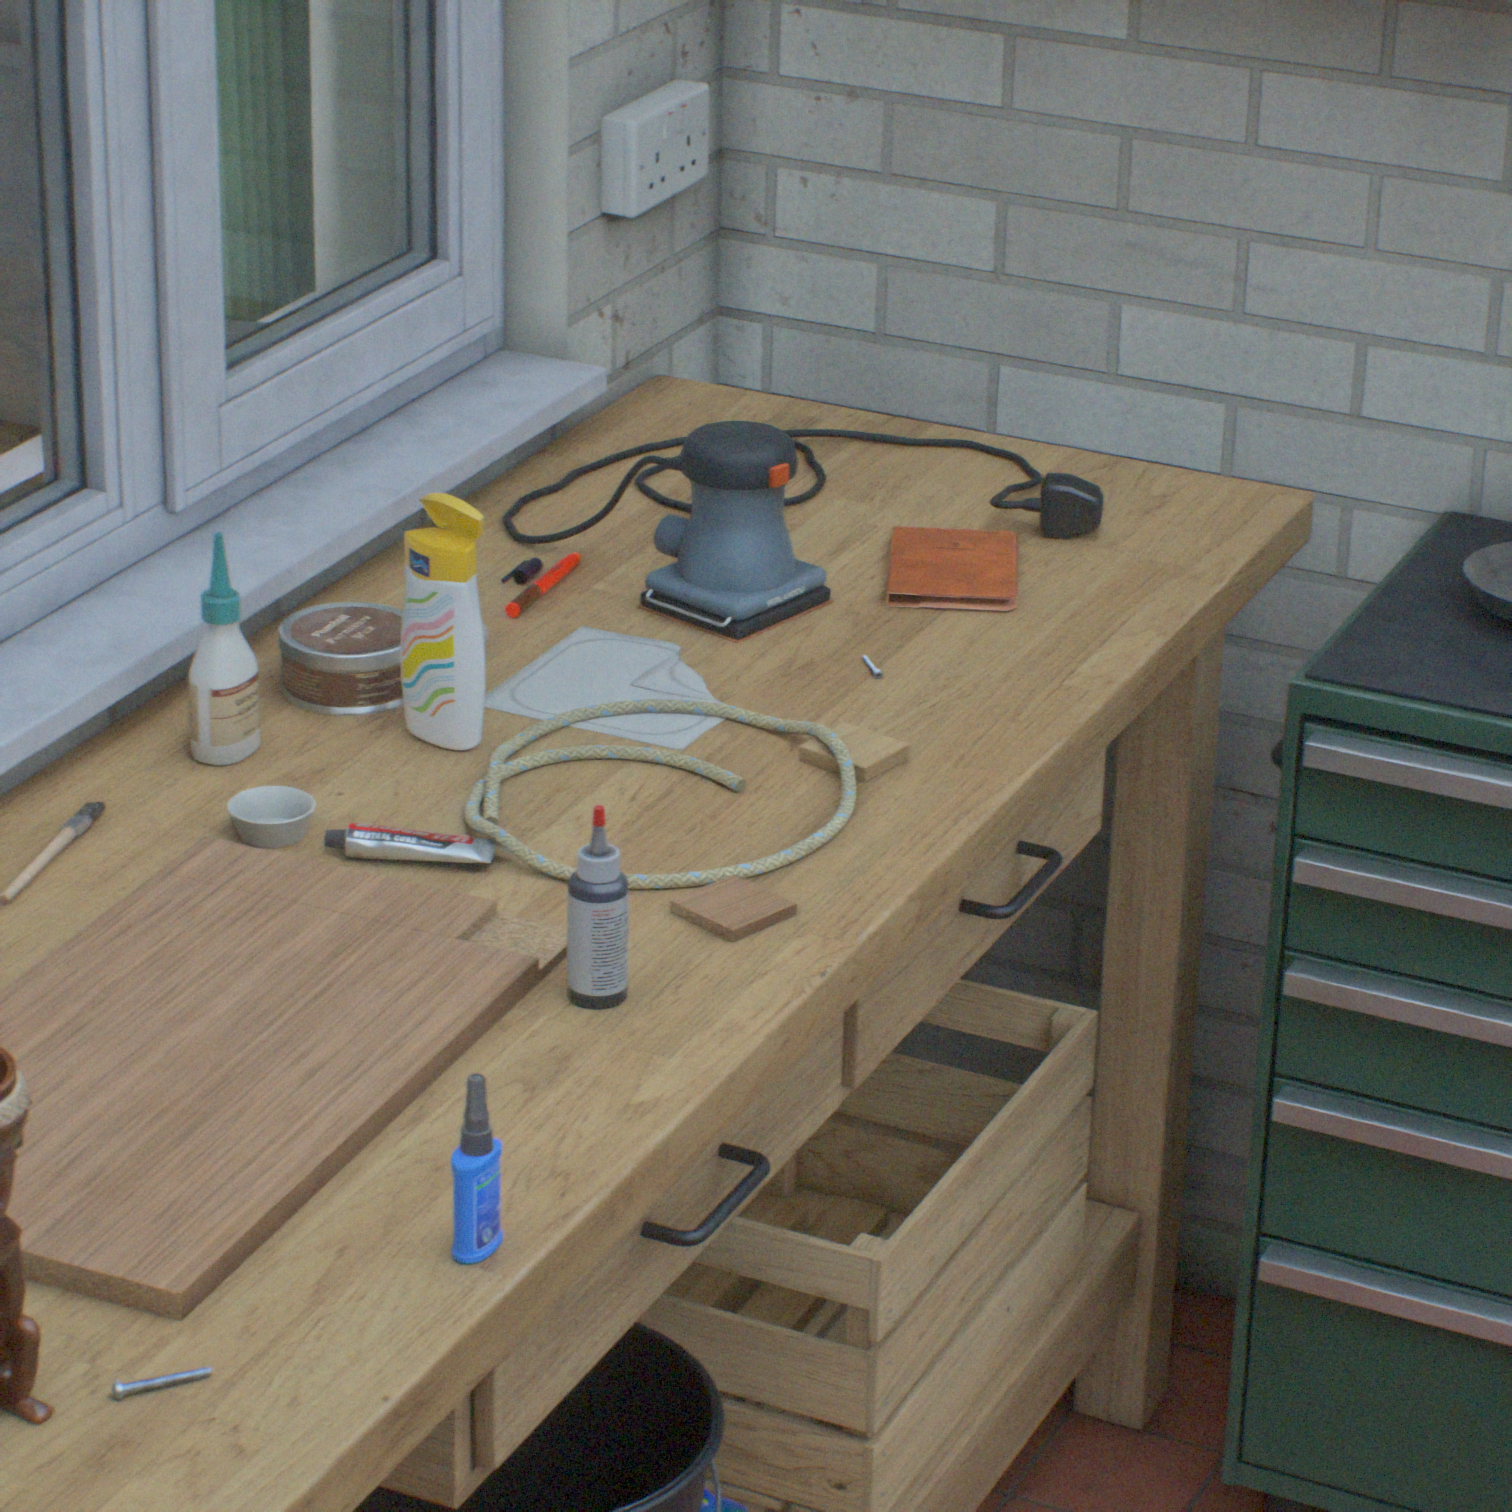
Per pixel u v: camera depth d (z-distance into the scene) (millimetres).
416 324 3332
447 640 2859
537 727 2916
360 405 3274
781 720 2931
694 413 3556
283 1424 2122
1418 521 3525
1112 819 3472
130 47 2893
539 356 3491
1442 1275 3297
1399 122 3400
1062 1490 3607
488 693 2990
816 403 3587
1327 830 3194
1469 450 3480
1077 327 3599
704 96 3553
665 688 3002
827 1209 3544
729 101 3669
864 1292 3063
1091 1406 3708
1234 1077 3812
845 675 3037
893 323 3678
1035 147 3554
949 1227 3173
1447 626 3255
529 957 2571
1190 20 3448
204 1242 2251
